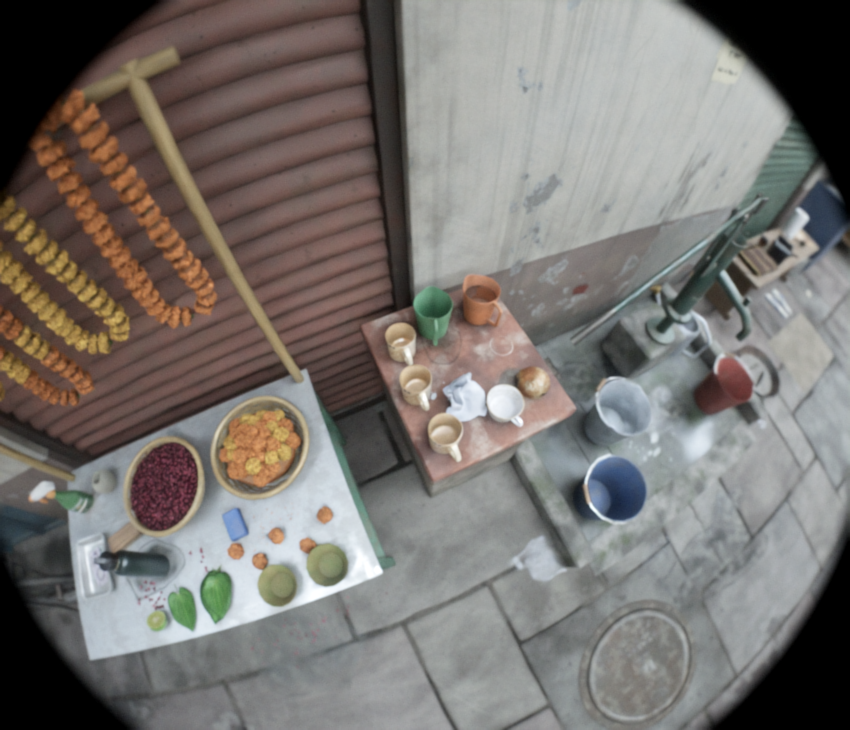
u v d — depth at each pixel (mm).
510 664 1220
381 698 1161
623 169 1018
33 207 434
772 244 1770
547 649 1241
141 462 924
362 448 1706
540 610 1328
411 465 1666
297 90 551
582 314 1893
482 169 836
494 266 1206
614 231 1322
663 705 1043
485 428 979
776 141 1161
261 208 750
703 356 1886
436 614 1339
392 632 1304
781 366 1886
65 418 908
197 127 519
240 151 608
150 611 772
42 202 440
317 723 1094
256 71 491
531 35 552
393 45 525
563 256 1329
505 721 1094
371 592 1388
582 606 1325
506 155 822
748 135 1060
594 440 1652
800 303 2191
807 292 2223
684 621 1229
